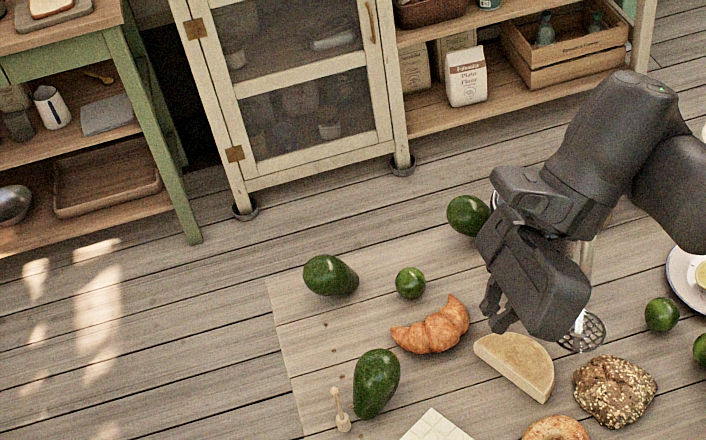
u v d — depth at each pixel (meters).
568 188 0.845
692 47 3.034
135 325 2.474
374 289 1.417
